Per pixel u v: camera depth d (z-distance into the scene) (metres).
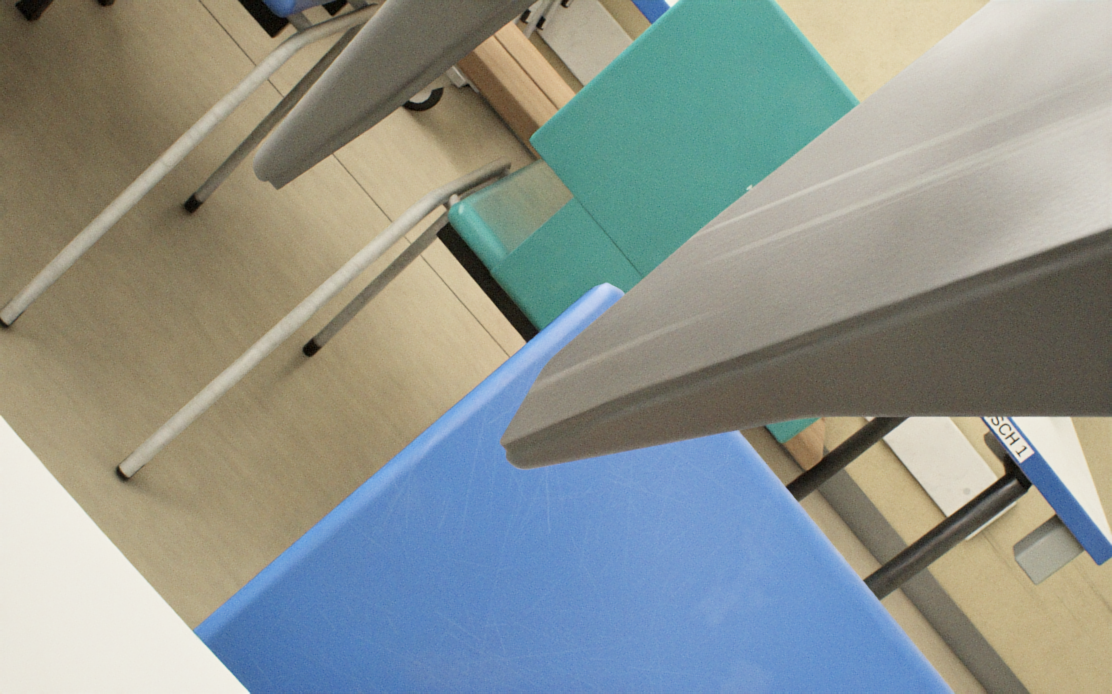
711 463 0.456
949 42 0.140
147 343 1.911
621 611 0.460
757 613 0.459
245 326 2.133
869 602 0.459
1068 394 0.108
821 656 0.459
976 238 0.110
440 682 0.464
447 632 0.462
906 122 0.132
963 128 0.125
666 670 0.461
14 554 0.328
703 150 1.486
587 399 0.129
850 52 3.534
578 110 1.520
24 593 0.323
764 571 0.458
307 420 2.104
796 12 3.532
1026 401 0.110
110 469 1.691
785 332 0.117
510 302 1.725
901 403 0.115
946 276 0.108
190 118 2.407
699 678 0.461
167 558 1.672
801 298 0.119
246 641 0.465
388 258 2.668
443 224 2.041
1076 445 1.887
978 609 3.833
